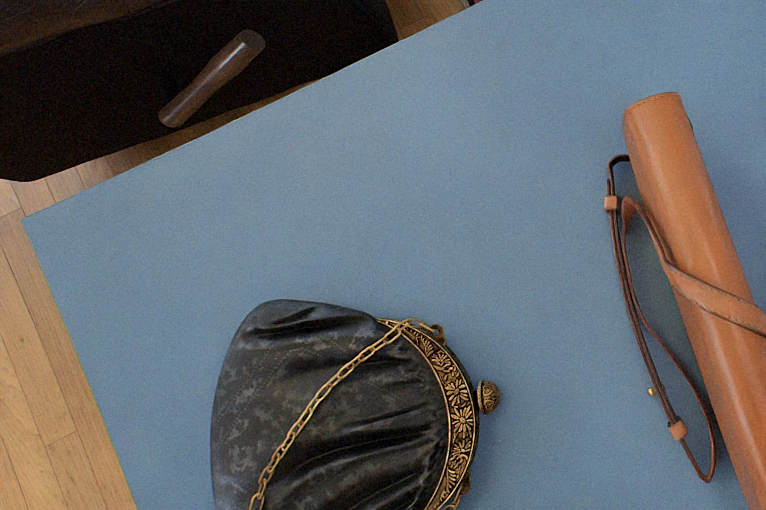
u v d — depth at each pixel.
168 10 0.965
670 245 0.356
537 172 0.490
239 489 0.432
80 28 0.935
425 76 0.501
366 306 0.475
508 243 0.481
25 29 0.847
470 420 0.446
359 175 0.490
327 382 0.432
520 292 0.476
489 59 0.504
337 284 0.477
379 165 0.491
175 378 0.467
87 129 1.163
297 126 0.495
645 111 0.355
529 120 0.496
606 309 0.474
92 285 0.477
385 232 0.483
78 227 0.484
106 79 1.052
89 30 0.943
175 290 0.477
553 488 0.455
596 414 0.463
